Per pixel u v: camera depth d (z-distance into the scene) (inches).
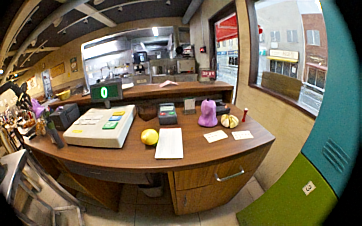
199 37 95.01
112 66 197.25
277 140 26.07
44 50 72.42
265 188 25.99
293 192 6.22
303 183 5.07
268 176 26.65
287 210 5.16
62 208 13.73
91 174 12.80
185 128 19.16
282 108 24.55
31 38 25.37
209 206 23.09
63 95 23.94
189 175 13.16
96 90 21.09
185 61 109.13
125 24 111.37
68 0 26.29
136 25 114.07
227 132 16.91
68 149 12.72
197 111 25.01
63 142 14.07
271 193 11.27
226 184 16.57
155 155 13.21
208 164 12.43
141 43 195.25
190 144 15.29
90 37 109.55
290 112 21.08
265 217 9.24
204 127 18.98
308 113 13.87
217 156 12.57
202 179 14.11
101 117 18.69
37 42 45.52
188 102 22.75
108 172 12.46
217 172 13.79
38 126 12.88
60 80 123.84
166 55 295.51
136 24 113.50
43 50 70.20
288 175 8.95
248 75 41.43
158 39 195.79
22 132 20.47
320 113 5.03
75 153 12.30
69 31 73.78
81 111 28.32
